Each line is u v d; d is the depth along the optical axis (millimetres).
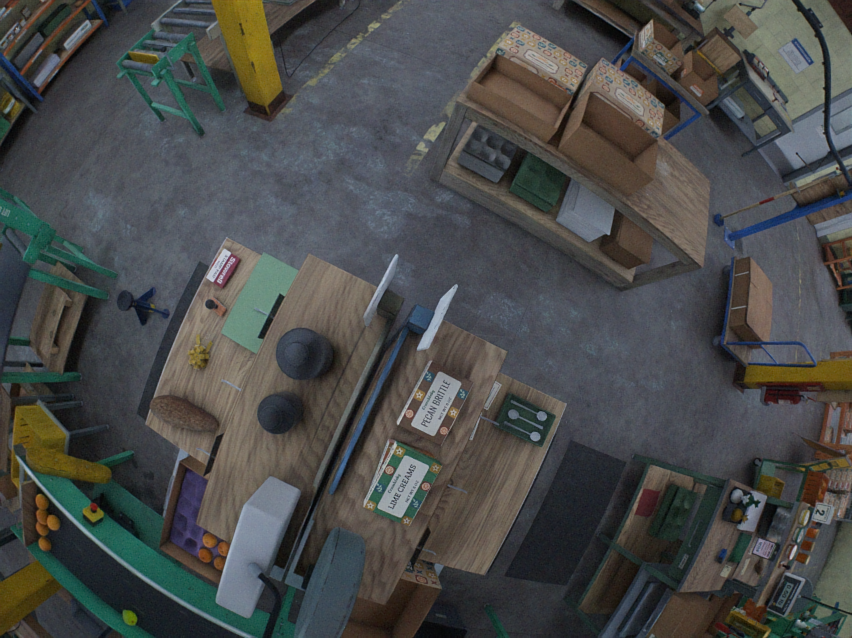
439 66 2120
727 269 2521
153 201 1584
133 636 606
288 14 1605
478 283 2007
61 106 1290
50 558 557
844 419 2737
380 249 1897
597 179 1404
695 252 1523
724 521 1298
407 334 669
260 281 880
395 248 1917
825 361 1607
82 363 1370
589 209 1804
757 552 1126
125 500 1109
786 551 986
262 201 1763
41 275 849
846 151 2073
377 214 1912
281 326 615
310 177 1840
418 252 1944
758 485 2339
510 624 1834
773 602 889
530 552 1913
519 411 1078
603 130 1407
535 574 1905
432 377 640
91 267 1223
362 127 1941
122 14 1435
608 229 1821
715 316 2496
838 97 1569
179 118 1647
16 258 705
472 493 1022
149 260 1561
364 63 1991
